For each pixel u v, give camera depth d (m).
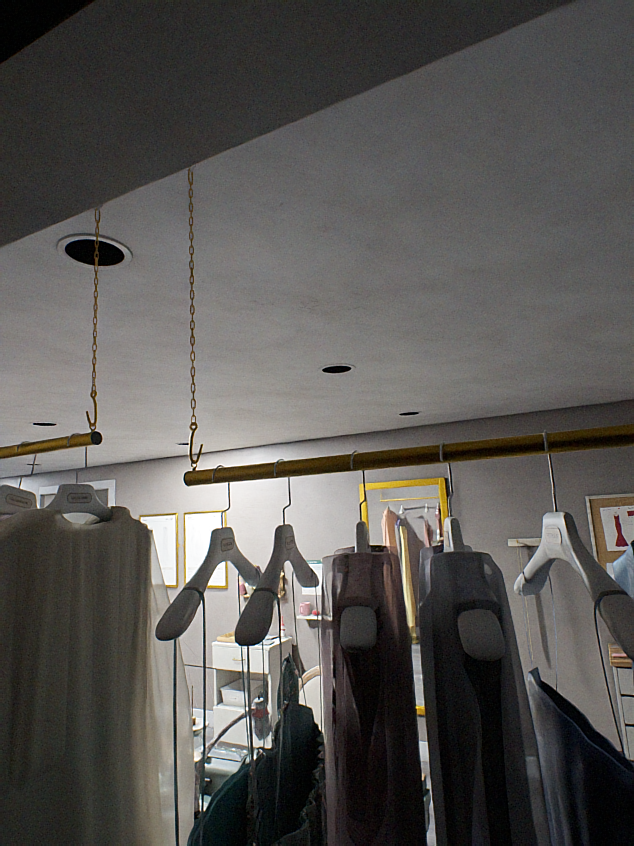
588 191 1.153
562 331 2.083
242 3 0.259
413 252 1.384
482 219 1.243
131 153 0.360
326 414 3.541
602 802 0.453
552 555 0.619
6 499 0.989
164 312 1.692
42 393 2.616
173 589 5.104
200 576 0.702
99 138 0.344
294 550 0.795
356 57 0.293
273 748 0.723
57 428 3.542
